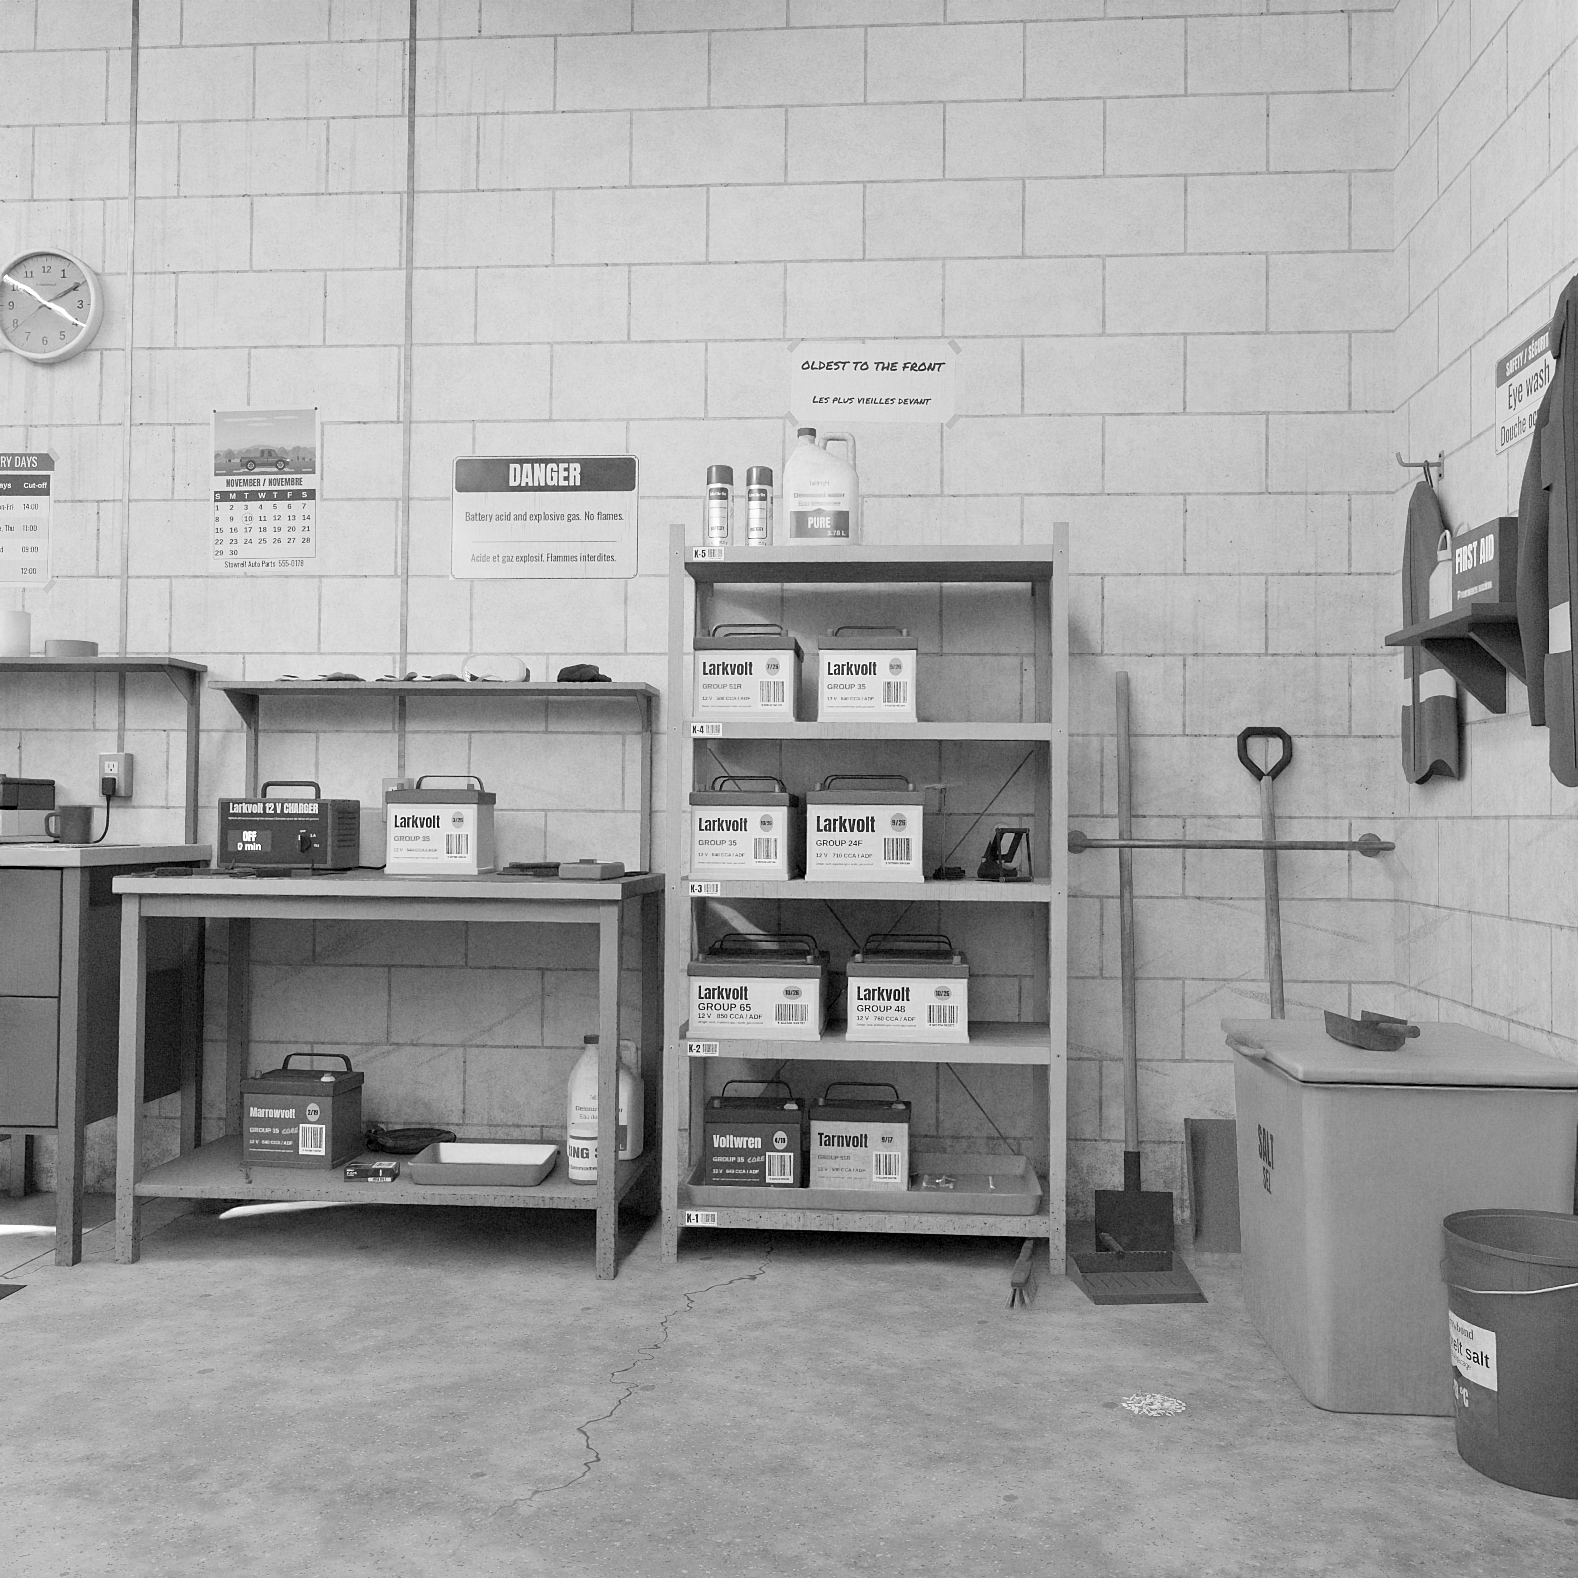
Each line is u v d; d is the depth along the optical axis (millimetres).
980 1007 3877
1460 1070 2575
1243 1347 2931
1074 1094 3853
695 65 3994
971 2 3943
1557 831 2860
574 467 3989
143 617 4070
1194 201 3886
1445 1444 2479
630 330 3989
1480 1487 2319
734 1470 2354
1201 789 3848
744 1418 2560
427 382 4027
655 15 4005
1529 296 3007
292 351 4057
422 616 4012
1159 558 3871
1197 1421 2564
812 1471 2353
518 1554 2079
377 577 4024
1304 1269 2651
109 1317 3043
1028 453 3902
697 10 3997
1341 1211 2602
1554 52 2899
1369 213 3852
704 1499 2253
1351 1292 2602
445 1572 2028
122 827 4060
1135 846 3652
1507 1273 2314
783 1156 3565
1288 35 3879
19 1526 2147
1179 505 3870
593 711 3971
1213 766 3848
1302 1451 2446
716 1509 2221
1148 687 3865
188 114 4096
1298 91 3874
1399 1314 2596
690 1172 3820
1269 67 3881
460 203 4032
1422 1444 2479
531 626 3990
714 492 3559
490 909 3369
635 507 3974
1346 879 3816
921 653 3910
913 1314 3109
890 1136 3585
